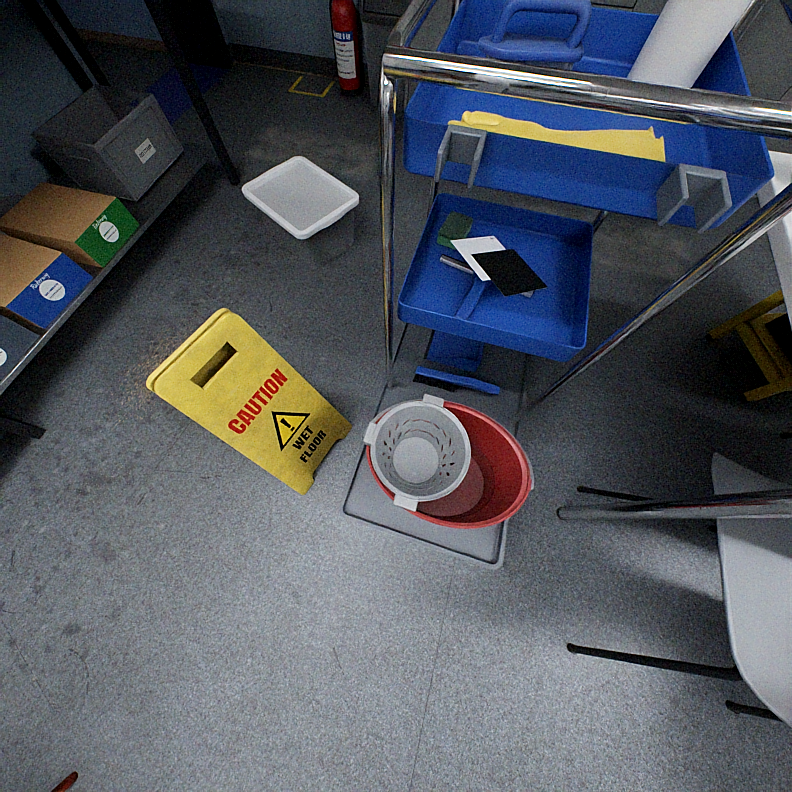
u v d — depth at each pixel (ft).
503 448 2.371
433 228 2.656
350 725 2.618
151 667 2.775
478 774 2.498
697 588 3.009
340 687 2.717
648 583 3.027
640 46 1.585
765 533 1.831
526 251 2.546
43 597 2.990
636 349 4.092
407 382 3.378
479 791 2.460
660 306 1.422
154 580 3.045
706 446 3.569
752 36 3.785
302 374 3.954
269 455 2.647
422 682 2.730
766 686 1.518
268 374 2.305
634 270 4.644
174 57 3.953
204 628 2.889
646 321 1.520
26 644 2.844
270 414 2.475
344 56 6.053
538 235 2.620
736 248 1.117
